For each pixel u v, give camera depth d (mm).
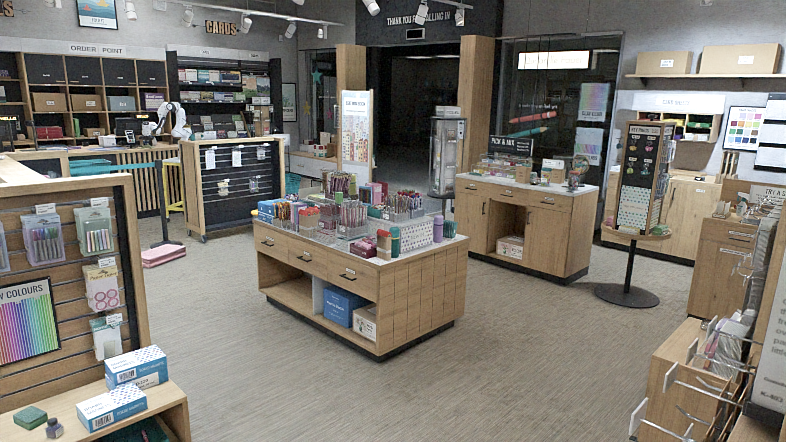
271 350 3352
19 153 2444
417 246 3294
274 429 2578
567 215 4425
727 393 821
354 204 3229
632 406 2846
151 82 7948
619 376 3147
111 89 7930
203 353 3293
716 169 5399
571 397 2916
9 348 1788
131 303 2063
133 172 6327
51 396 1922
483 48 6710
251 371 3099
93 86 7388
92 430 1686
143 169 6407
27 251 1737
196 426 2586
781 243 1847
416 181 9773
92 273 1857
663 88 5632
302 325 3717
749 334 2173
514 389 2981
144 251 4978
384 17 8184
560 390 2982
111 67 7508
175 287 4355
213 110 9128
